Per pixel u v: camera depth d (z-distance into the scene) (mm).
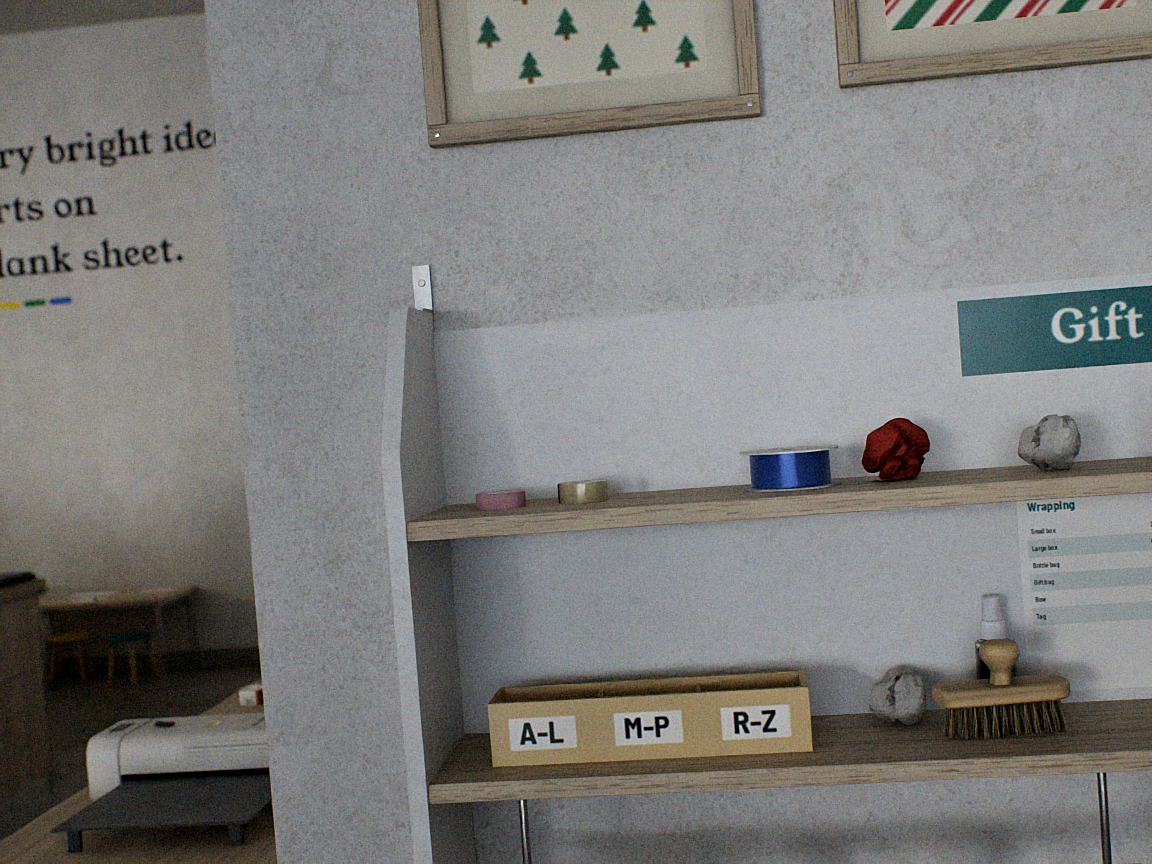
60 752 6719
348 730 1440
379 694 1435
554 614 1401
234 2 1420
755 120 1372
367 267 1418
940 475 1296
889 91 1358
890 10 1345
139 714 7488
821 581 1373
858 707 1374
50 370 8870
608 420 1387
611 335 1383
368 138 1412
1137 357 1332
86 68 8761
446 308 1411
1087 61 1324
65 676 8876
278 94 1420
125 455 8843
